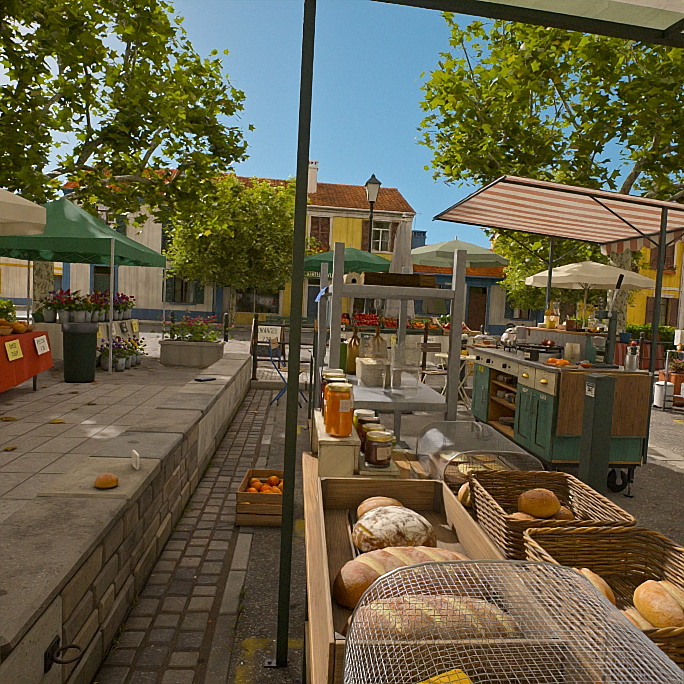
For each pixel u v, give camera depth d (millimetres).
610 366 3906
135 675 1792
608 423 3120
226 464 4165
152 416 3500
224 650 1947
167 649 1942
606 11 1754
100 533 1779
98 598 1802
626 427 3727
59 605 1482
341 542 1075
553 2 1735
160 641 1978
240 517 3033
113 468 2402
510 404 4612
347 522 1176
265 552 2734
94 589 1773
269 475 3457
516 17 1799
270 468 4121
